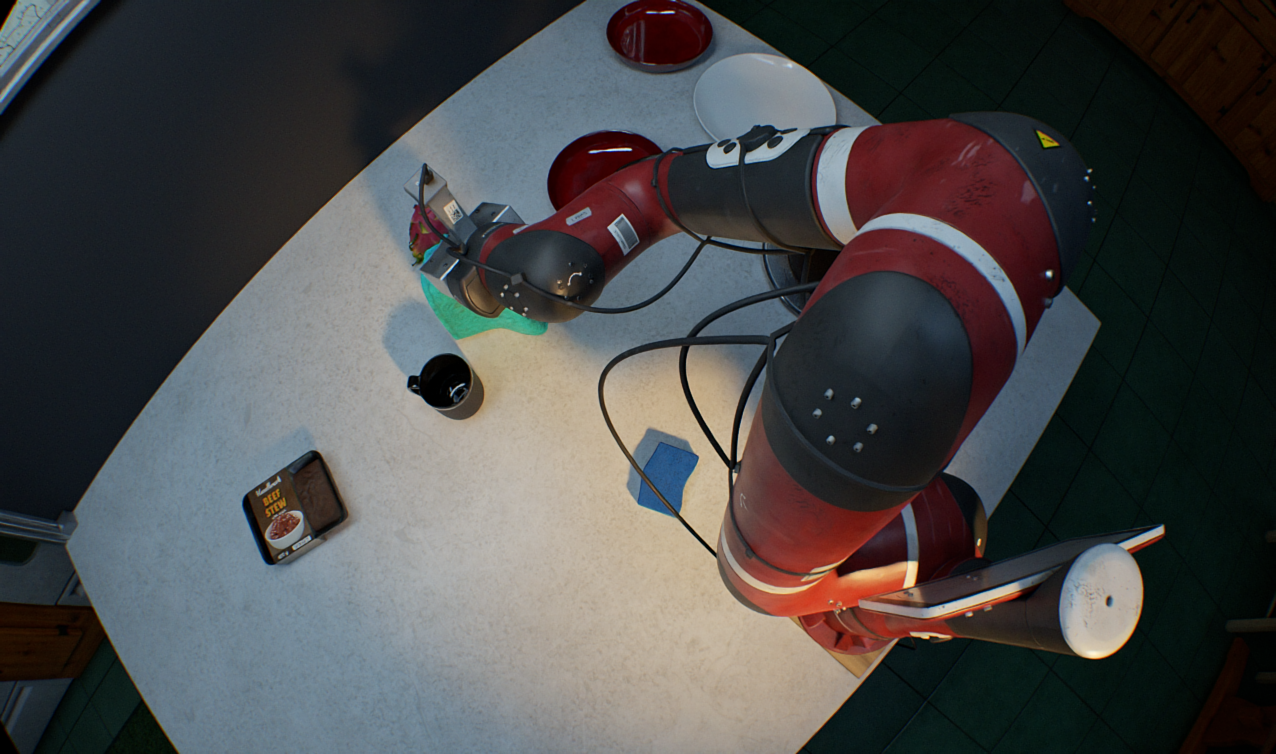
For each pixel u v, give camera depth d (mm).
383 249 1106
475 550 955
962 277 239
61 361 770
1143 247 1882
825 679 888
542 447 1000
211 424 1017
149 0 541
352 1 839
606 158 1137
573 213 593
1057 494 1643
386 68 1014
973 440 988
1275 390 1704
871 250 264
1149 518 1603
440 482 986
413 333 1058
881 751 1459
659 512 959
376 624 920
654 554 951
